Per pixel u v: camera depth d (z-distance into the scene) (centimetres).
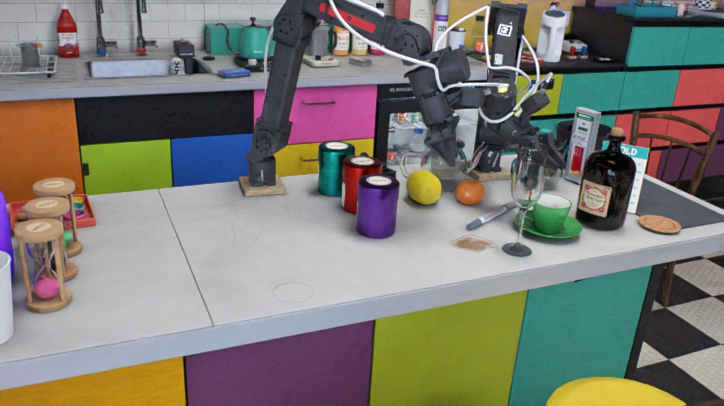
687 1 389.9
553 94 333.4
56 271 112.2
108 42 278.1
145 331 99.7
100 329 99.5
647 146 374.3
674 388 243.6
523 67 320.0
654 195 163.7
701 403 90.9
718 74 375.9
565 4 375.3
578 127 165.0
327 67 283.7
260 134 146.3
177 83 244.6
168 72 283.6
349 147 151.2
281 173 277.2
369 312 113.4
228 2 300.6
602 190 139.3
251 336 105.6
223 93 254.8
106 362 97.1
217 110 256.4
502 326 160.7
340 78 269.5
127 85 237.7
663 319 287.7
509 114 140.9
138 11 278.2
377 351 147.6
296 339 137.4
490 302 156.0
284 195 151.4
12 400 117.4
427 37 129.3
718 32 363.6
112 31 285.6
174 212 139.5
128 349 97.8
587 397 132.2
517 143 138.5
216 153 262.6
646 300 179.7
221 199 147.2
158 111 247.5
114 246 124.1
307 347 139.3
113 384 124.3
